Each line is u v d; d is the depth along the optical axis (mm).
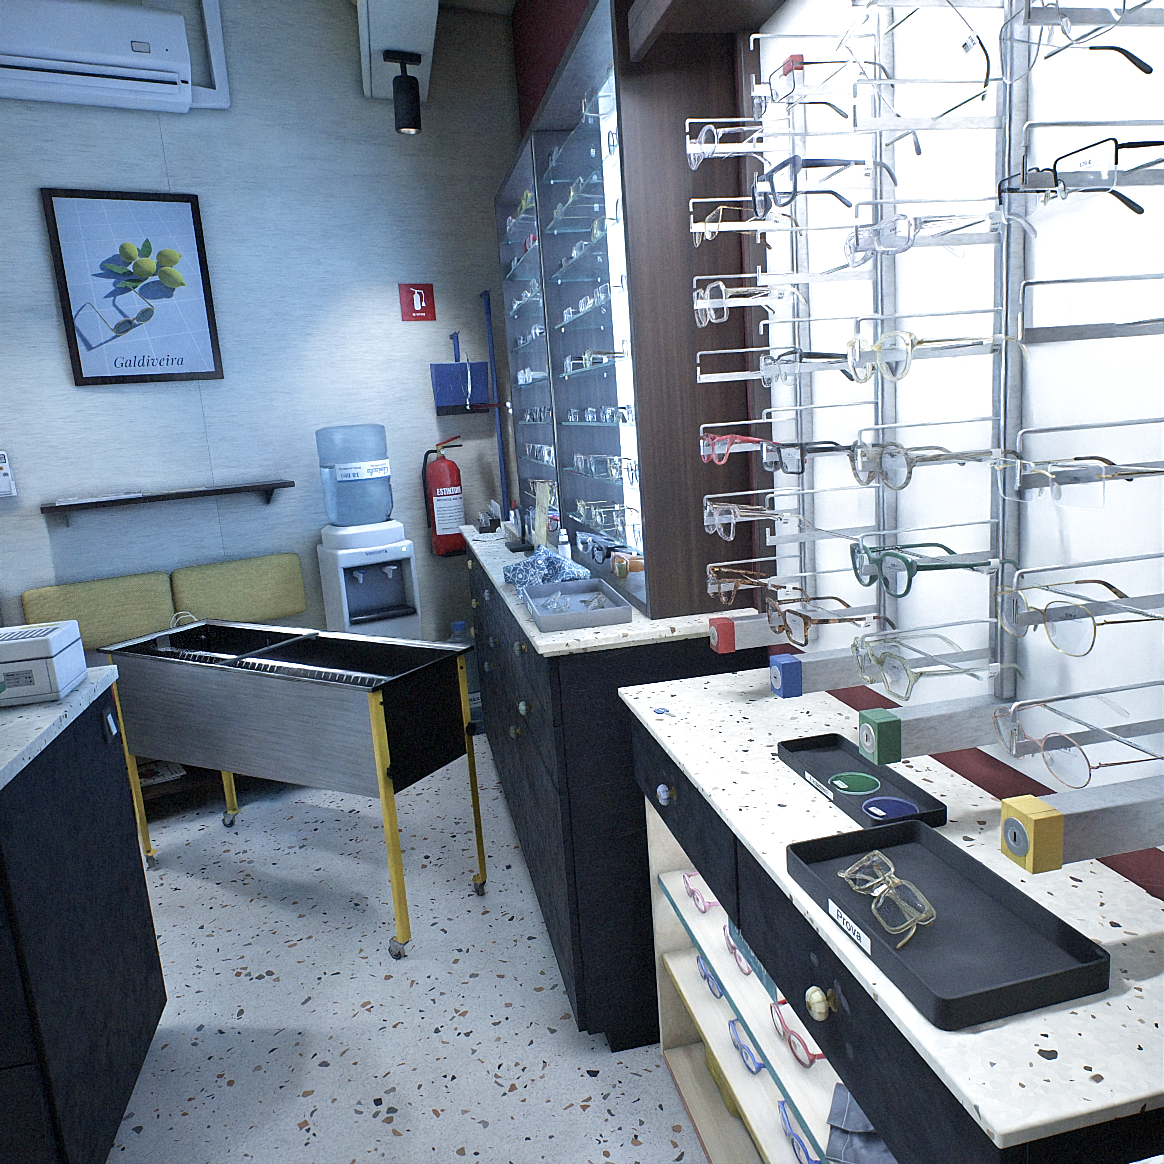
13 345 3066
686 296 1705
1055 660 973
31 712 1652
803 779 1216
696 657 1771
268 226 3421
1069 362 906
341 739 2234
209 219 3317
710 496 1468
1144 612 721
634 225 1662
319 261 3530
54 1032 1481
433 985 2182
